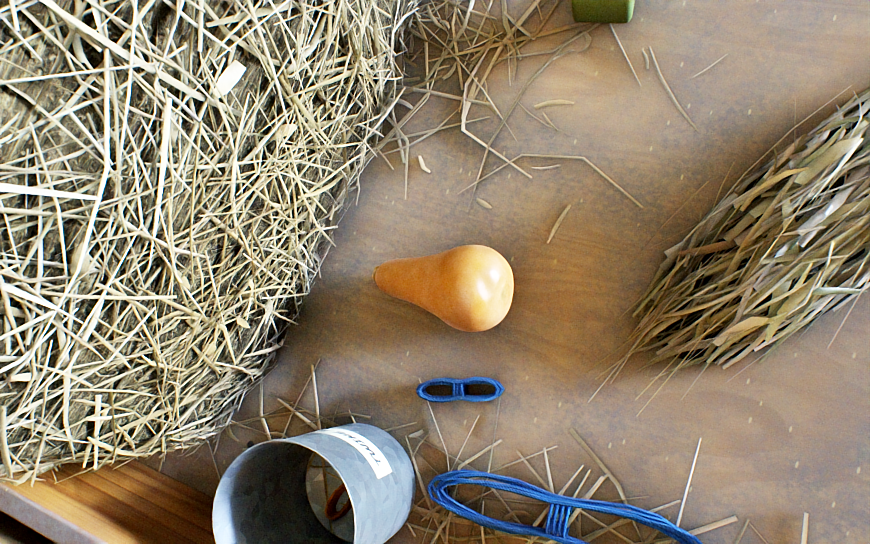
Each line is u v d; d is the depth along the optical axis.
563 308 0.484
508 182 0.510
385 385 0.521
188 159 0.355
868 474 0.408
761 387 0.434
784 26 0.459
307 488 0.529
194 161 0.368
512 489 0.461
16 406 0.337
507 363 0.492
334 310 0.544
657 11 0.489
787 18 0.459
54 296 0.317
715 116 0.466
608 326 0.471
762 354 0.436
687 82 0.476
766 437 0.429
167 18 0.309
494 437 0.485
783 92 0.453
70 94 0.286
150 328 0.390
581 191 0.491
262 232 0.456
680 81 0.477
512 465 0.481
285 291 0.518
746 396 0.436
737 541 0.424
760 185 0.422
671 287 0.442
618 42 0.493
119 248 0.342
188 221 0.374
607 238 0.480
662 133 0.477
